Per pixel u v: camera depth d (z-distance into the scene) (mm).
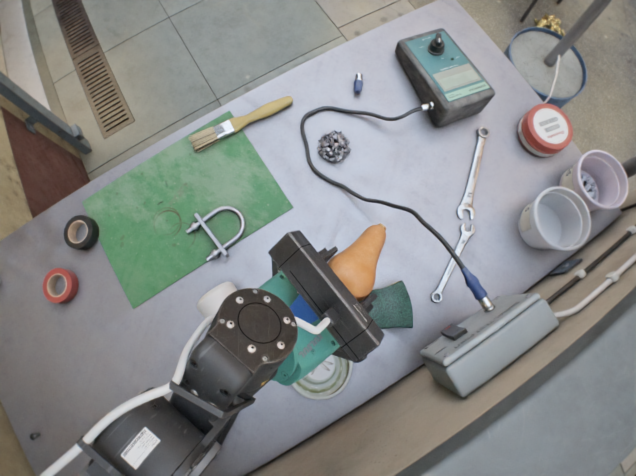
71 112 1460
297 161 571
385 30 626
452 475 260
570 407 269
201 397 215
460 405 336
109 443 189
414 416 374
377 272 533
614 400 269
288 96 582
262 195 557
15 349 507
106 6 1587
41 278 531
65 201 559
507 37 1538
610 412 267
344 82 602
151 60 1511
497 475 259
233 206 554
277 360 217
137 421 198
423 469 268
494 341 349
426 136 580
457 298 525
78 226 546
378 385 499
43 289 510
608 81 1497
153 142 1424
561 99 1090
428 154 574
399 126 584
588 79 1496
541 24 1528
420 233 546
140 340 512
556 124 547
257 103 594
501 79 605
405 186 562
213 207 553
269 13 1560
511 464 261
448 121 567
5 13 1611
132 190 560
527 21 1562
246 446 482
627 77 1506
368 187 562
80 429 483
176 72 1495
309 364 306
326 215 552
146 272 532
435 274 533
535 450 263
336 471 352
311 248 312
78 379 499
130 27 1554
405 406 414
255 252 540
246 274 533
